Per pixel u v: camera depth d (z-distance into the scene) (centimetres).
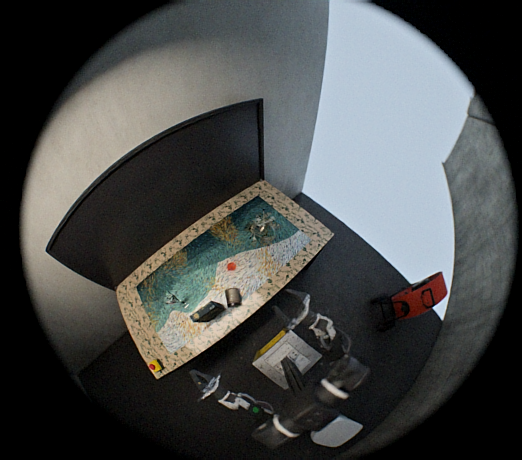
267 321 137.1
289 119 110.5
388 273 159.0
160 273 86.5
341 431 37.1
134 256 80.0
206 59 40.3
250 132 88.8
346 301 145.4
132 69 20.9
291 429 16.3
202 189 93.9
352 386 23.2
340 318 136.1
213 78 51.7
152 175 62.5
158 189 70.2
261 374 106.9
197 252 95.6
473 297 63.9
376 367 98.7
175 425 47.6
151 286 81.1
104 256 59.4
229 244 99.1
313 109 118.8
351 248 178.6
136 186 58.6
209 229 104.8
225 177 101.4
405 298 97.2
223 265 91.6
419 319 119.5
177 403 72.9
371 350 112.0
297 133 130.1
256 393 94.2
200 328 71.0
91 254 50.3
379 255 172.6
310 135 145.9
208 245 98.4
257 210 113.5
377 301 128.0
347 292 150.6
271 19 30.2
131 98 31.8
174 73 37.0
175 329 68.8
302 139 141.8
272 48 51.4
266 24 33.2
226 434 54.6
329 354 45.3
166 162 64.3
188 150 69.2
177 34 19.2
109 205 50.6
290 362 66.6
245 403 31.8
